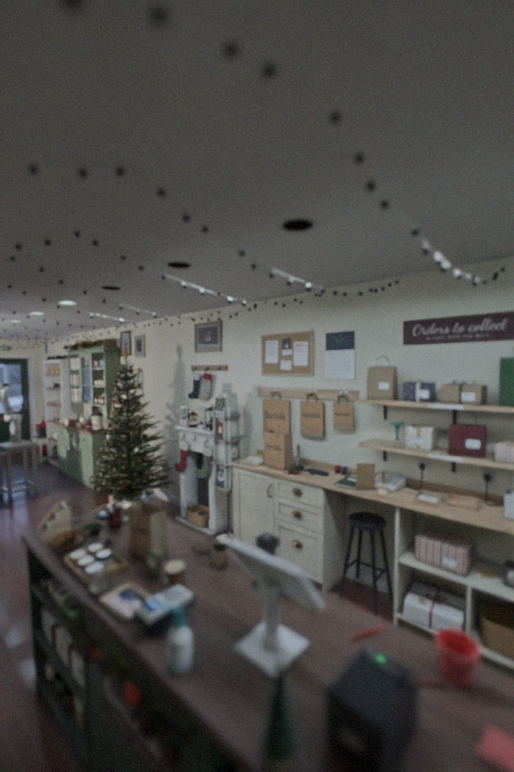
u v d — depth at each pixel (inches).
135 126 36.91
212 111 34.91
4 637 90.03
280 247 75.48
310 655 40.59
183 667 38.15
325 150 41.54
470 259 84.98
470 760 29.14
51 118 35.41
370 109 34.83
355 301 109.68
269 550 51.90
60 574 57.45
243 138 39.18
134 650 41.78
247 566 44.47
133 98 33.01
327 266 90.19
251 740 31.17
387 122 36.73
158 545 61.06
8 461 183.74
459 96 33.08
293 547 112.74
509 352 79.31
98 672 51.83
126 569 58.48
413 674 32.02
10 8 24.24
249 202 54.62
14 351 291.03
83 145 39.90
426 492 92.64
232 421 136.11
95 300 130.85
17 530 151.21
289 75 30.62
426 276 95.65
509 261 83.21
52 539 65.02
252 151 41.60
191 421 159.07
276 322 130.71
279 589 40.62
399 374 101.77
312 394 120.54
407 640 42.58
